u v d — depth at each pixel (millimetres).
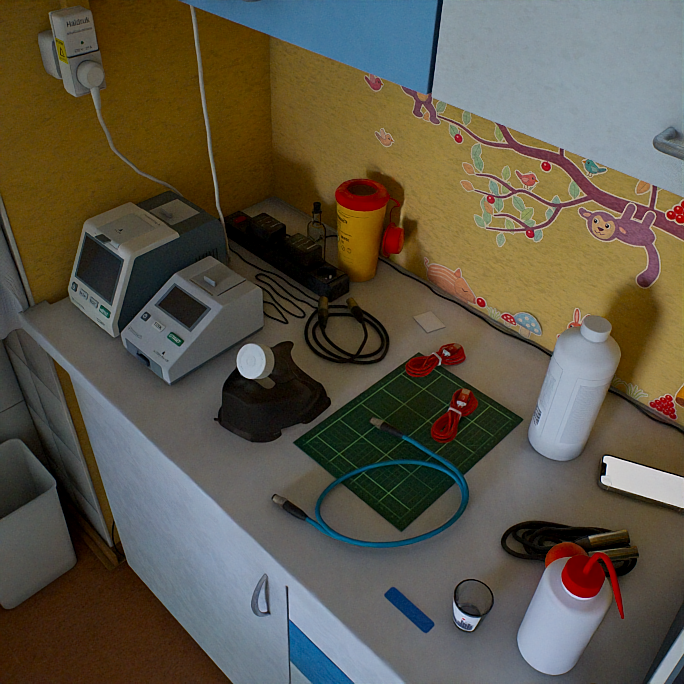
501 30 604
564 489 1027
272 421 1065
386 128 1287
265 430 1068
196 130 1379
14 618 1733
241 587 1148
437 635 854
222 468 1034
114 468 1380
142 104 1263
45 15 1062
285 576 920
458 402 1126
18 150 1137
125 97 1231
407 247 1395
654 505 1010
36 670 1639
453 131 1182
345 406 1134
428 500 1002
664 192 973
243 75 1396
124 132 1264
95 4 1109
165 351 1143
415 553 939
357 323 1295
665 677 724
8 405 1712
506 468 1053
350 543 939
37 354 1435
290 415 1081
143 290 1230
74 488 1813
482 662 831
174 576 1443
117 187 1311
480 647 845
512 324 1283
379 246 1360
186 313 1166
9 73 1066
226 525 993
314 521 958
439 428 1096
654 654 844
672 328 1061
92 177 1262
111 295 1205
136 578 1829
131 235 1209
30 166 1165
